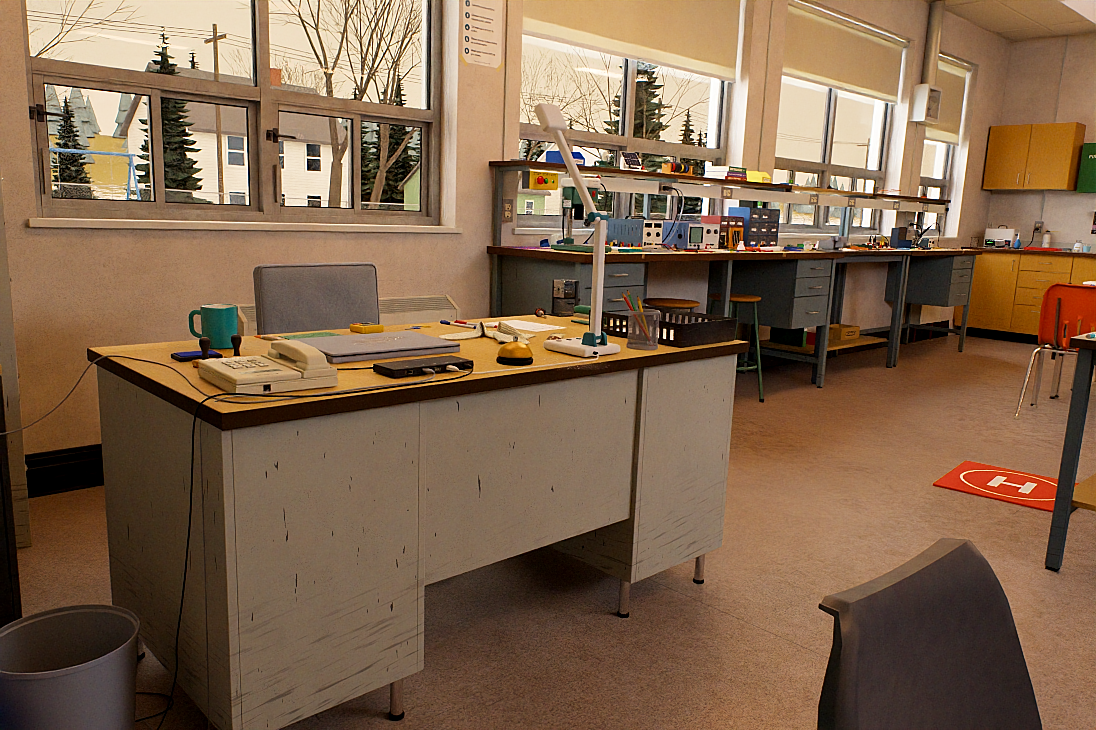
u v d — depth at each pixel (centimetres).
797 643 217.1
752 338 599.6
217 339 190.9
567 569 257.1
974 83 803.0
